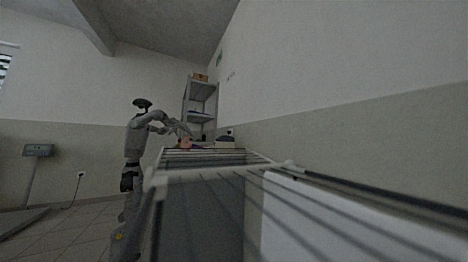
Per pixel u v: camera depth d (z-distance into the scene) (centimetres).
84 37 202.2
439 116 29.3
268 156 79.2
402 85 34.6
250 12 122.5
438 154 28.9
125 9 166.0
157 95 239.2
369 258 19.6
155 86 239.4
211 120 207.6
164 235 72.5
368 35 42.1
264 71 92.2
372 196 37.5
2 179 153.7
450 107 28.2
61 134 179.3
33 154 159.4
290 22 74.2
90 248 112.5
